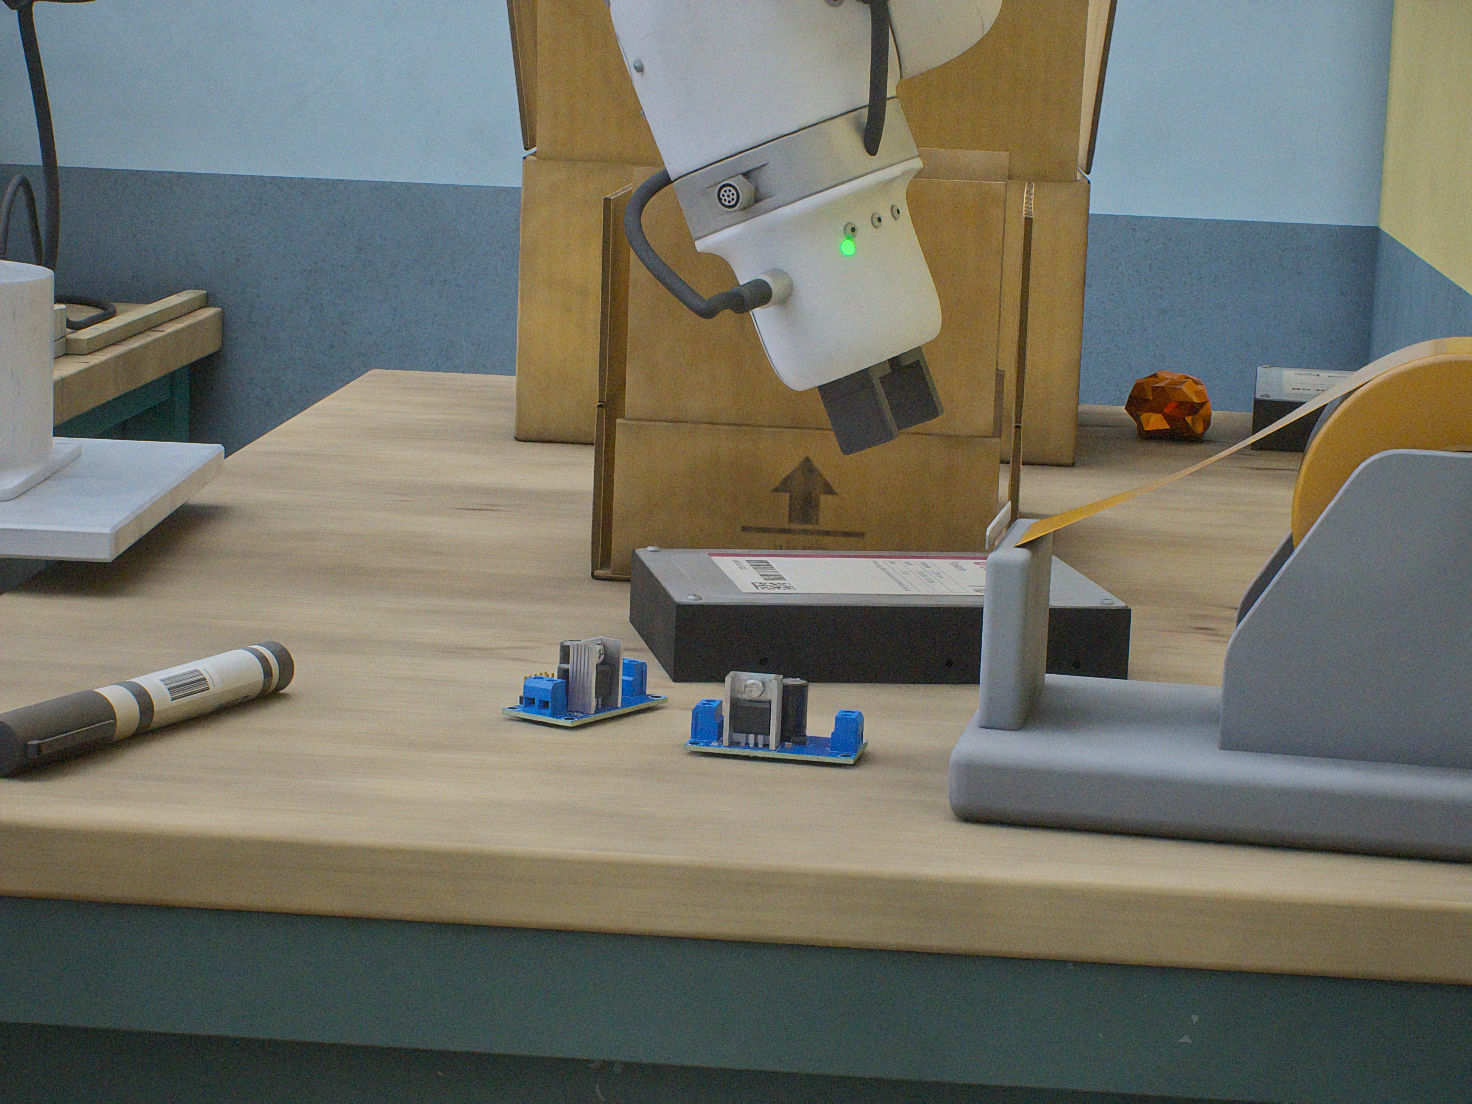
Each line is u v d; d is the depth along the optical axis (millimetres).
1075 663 1162
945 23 1124
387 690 1093
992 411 1277
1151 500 1553
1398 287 2459
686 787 981
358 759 999
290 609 1218
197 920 925
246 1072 959
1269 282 2633
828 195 1113
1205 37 2608
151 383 2585
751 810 958
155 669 1110
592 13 1607
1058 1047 912
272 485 1493
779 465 1286
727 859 907
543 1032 922
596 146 1630
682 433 1287
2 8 2676
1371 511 937
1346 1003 904
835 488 1286
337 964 923
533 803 956
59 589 1238
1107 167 2629
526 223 1640
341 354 2697
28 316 1299
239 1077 960
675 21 1111
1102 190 2632
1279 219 2625
